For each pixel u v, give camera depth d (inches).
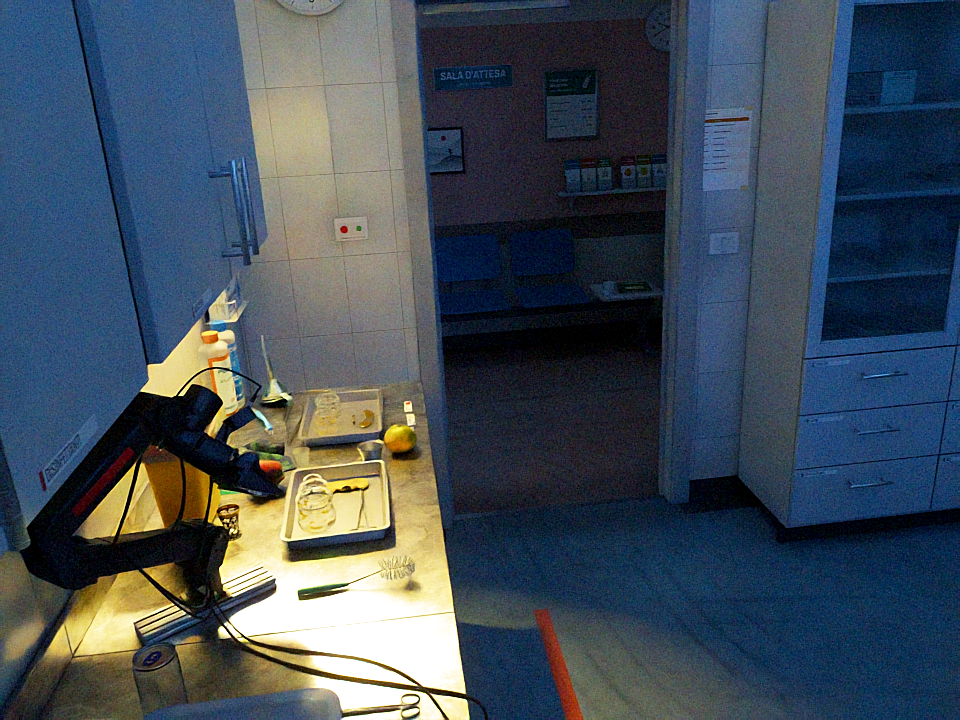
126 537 47.72
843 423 111.89
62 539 42.05
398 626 51.46
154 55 38.68
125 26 34.58
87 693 46.98
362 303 115.96
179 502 62.85
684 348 124.29
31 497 22.40
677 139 115.52
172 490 62.36
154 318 35.08
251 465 49.41
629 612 106.74
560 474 146.10
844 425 112.02
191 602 53.33
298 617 52.90
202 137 47.33
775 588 110.13
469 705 91.98
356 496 68.58
